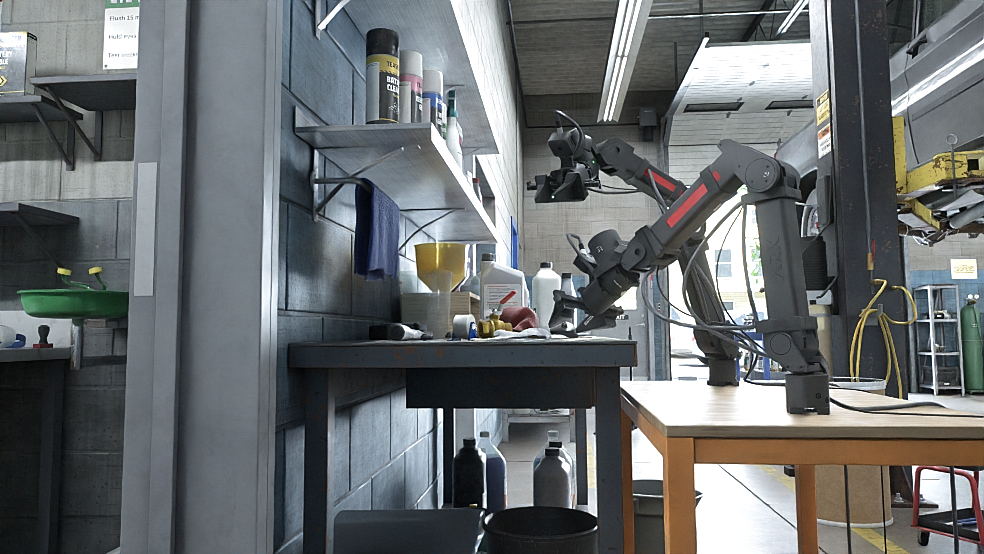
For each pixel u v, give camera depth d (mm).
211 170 1172
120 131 2365
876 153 3971
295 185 1341
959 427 918
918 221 4714
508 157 7560
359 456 1744
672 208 1238
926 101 4428
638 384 1692
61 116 2327
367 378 1591
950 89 4159
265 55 1182
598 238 1345
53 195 2365
